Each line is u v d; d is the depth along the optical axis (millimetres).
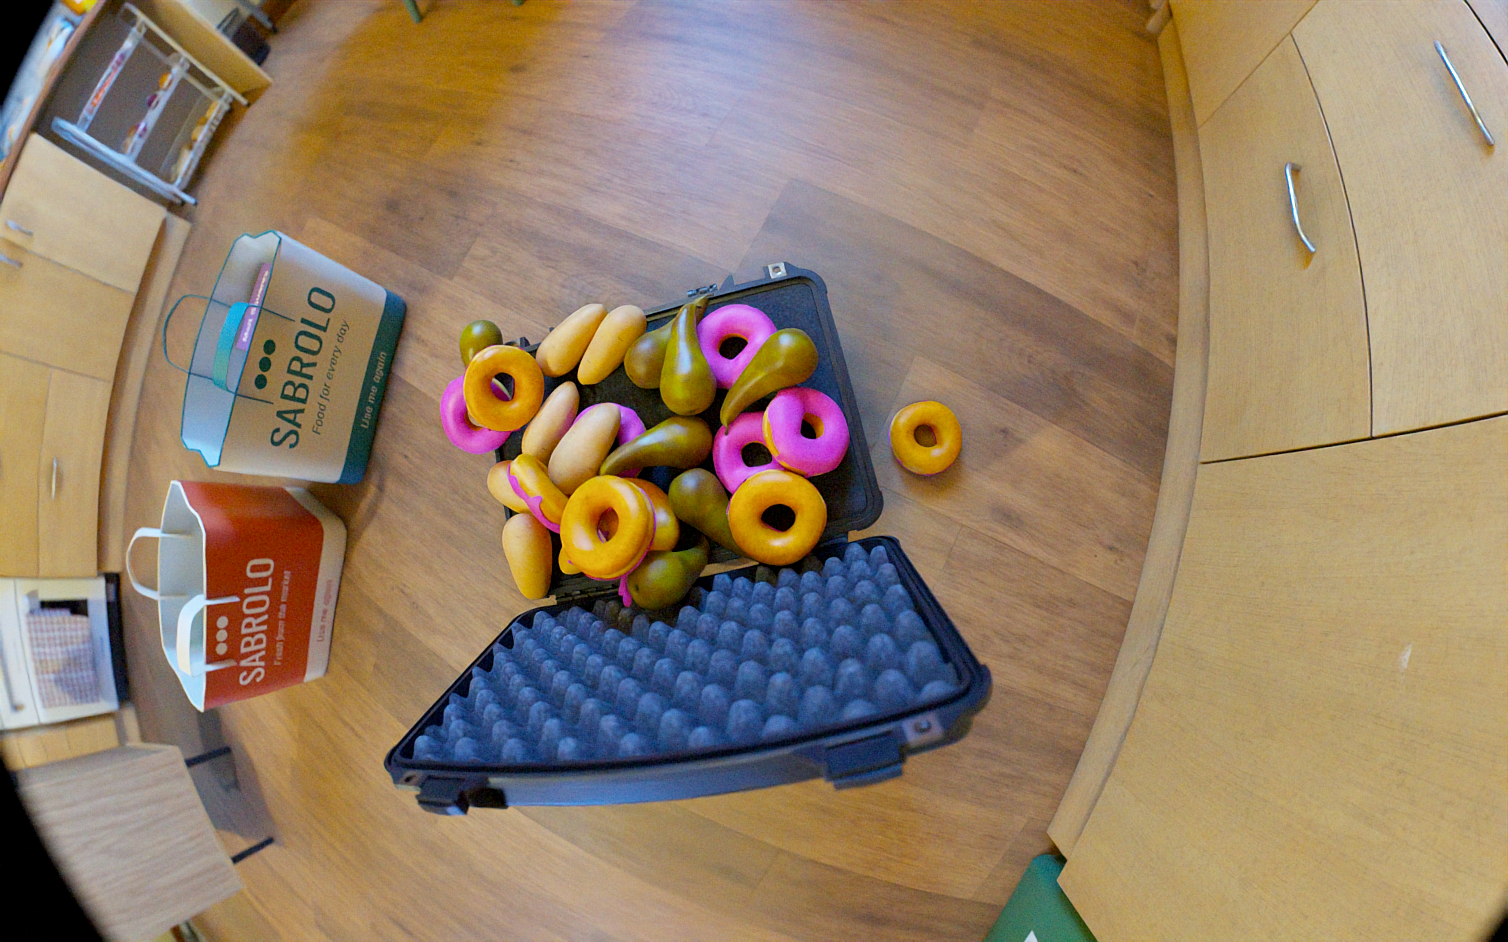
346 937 587
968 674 295
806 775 284
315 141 864
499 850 654
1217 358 565
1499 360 133
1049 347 747
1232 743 348
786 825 663
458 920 623
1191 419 665
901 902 636
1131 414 731
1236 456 493
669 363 553
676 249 778
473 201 805
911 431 701
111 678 558
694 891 646
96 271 489
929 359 748
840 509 604
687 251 777
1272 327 455
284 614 575
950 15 842
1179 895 296
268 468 515
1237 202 534
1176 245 768
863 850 654
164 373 803
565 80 837
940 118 803
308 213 829
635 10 860
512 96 838
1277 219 446
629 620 513
